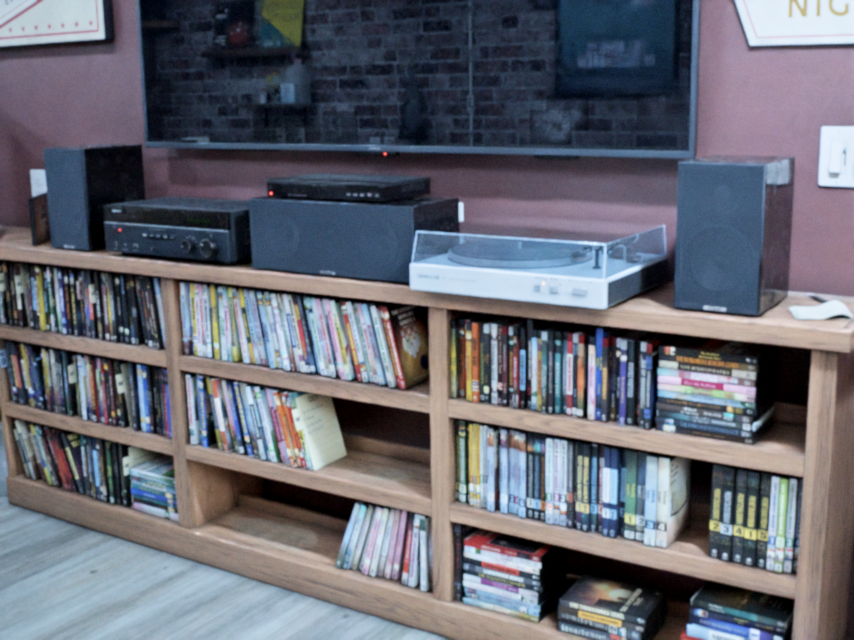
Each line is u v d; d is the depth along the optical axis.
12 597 2.619
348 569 2.560
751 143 2.132
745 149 2.141
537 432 2.198
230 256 2.544
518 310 2.132
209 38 2.757
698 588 2.379
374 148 2.540
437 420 2.308
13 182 3.408
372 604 2.497
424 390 2.356
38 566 2.793
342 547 2.541
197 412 2.746
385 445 2.642
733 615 2.055
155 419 2.844
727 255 1.912
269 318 2.540
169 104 2.877
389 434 2.771
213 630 2.450
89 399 2.965
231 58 2.729
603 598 2.237
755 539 1.984
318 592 2.585
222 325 2.620
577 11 2.204
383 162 2.620
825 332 1.815
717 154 2.173
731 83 2.130
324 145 2.619
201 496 2.830
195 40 2.784
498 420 2.224
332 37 2.548
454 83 2.393
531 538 2.236
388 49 2.470
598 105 2.219
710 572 2.030
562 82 2.253
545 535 2.215
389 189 2.325
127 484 2.954
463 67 2.373
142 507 2.925
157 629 2.457
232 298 2.591
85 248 2.846
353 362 2.440
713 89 2.152
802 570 1.930
